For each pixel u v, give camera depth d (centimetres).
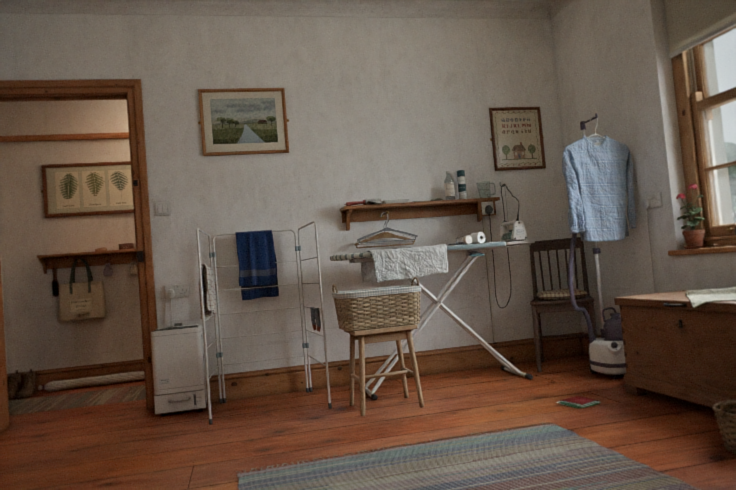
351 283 399.1
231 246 383.8
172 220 377.0
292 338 388.4
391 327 312.9
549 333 427.7
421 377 397.9
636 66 355.5
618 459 211.1
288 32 400.8
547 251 418.8
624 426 250.9
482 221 421.5
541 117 437.4
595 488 186.9
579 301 374.2
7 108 484.3
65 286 476.2
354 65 409.2
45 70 366.6
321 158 400.1
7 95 361.1
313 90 401.9
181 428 312.4
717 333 247.4
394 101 413.8
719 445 218.1
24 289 478.5
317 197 397.9
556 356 425.3
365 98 409.4
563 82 433.8
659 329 281.8
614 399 297.1
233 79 390.9
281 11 400.0
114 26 377.0
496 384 356.0
